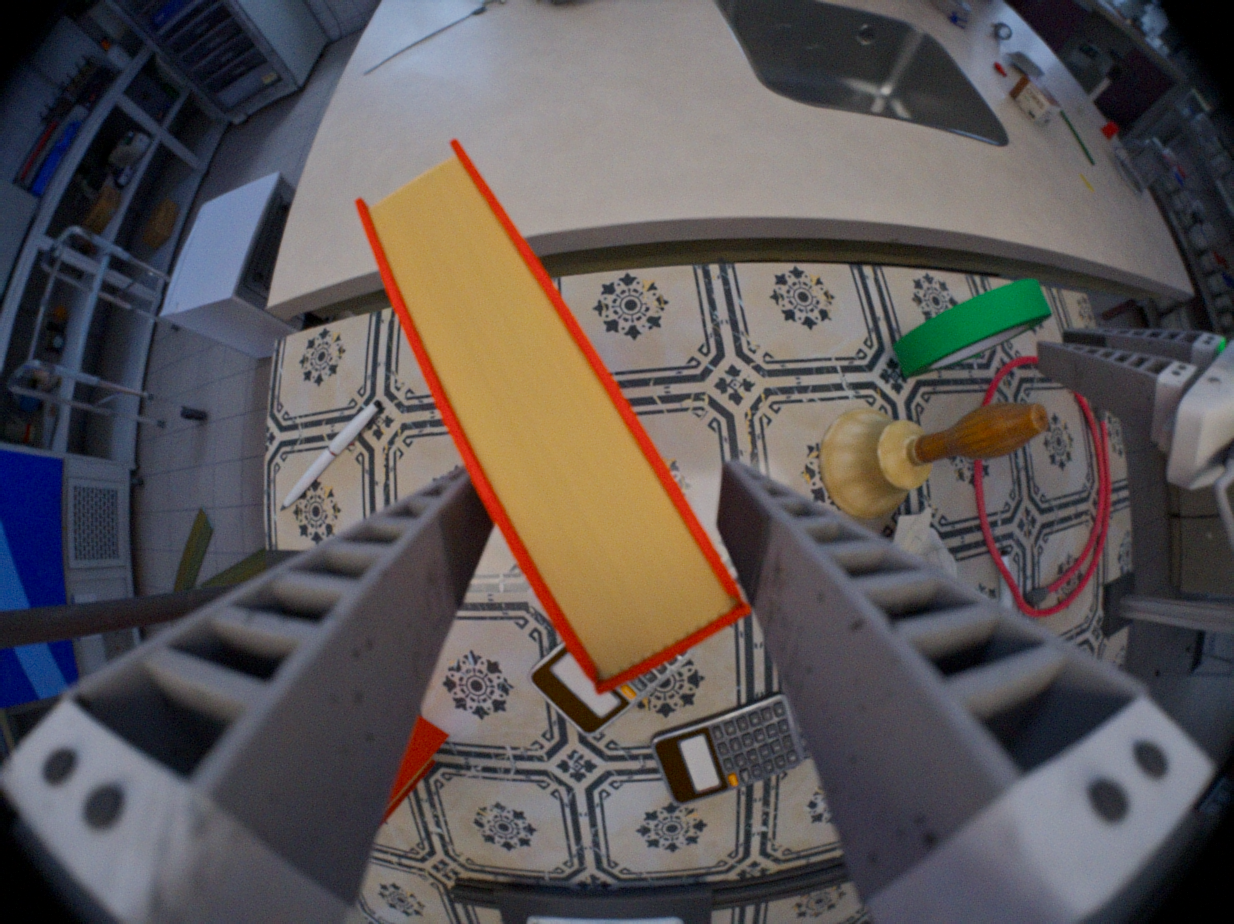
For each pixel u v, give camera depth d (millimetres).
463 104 358
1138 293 370
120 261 1494
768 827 243
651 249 410
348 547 55
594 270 443
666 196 324
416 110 363
